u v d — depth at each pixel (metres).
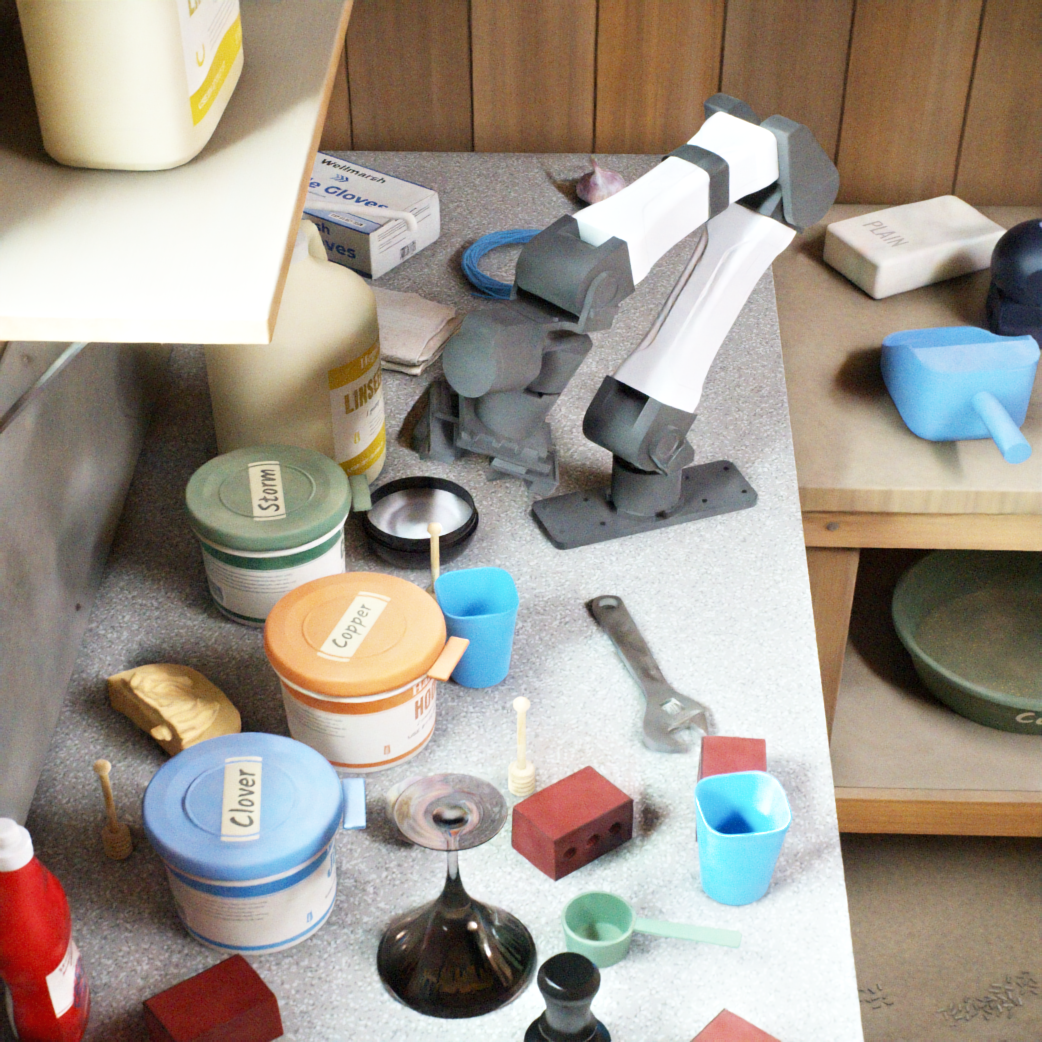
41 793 1.617
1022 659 2.557
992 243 2.330
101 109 1.296
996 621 2.614
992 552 2.628
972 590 2.647
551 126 2.431
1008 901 2.654
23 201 1.303
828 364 2.209
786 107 2.401
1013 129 2.411
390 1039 1.426
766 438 1.988
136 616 1.786
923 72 2.364
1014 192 2.471
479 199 2.366
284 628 1.590
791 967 1.474
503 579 1.686
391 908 1.520
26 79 1.442
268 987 1.401
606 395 1.801
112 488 1.859
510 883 1.539
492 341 1.578
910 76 2.368
